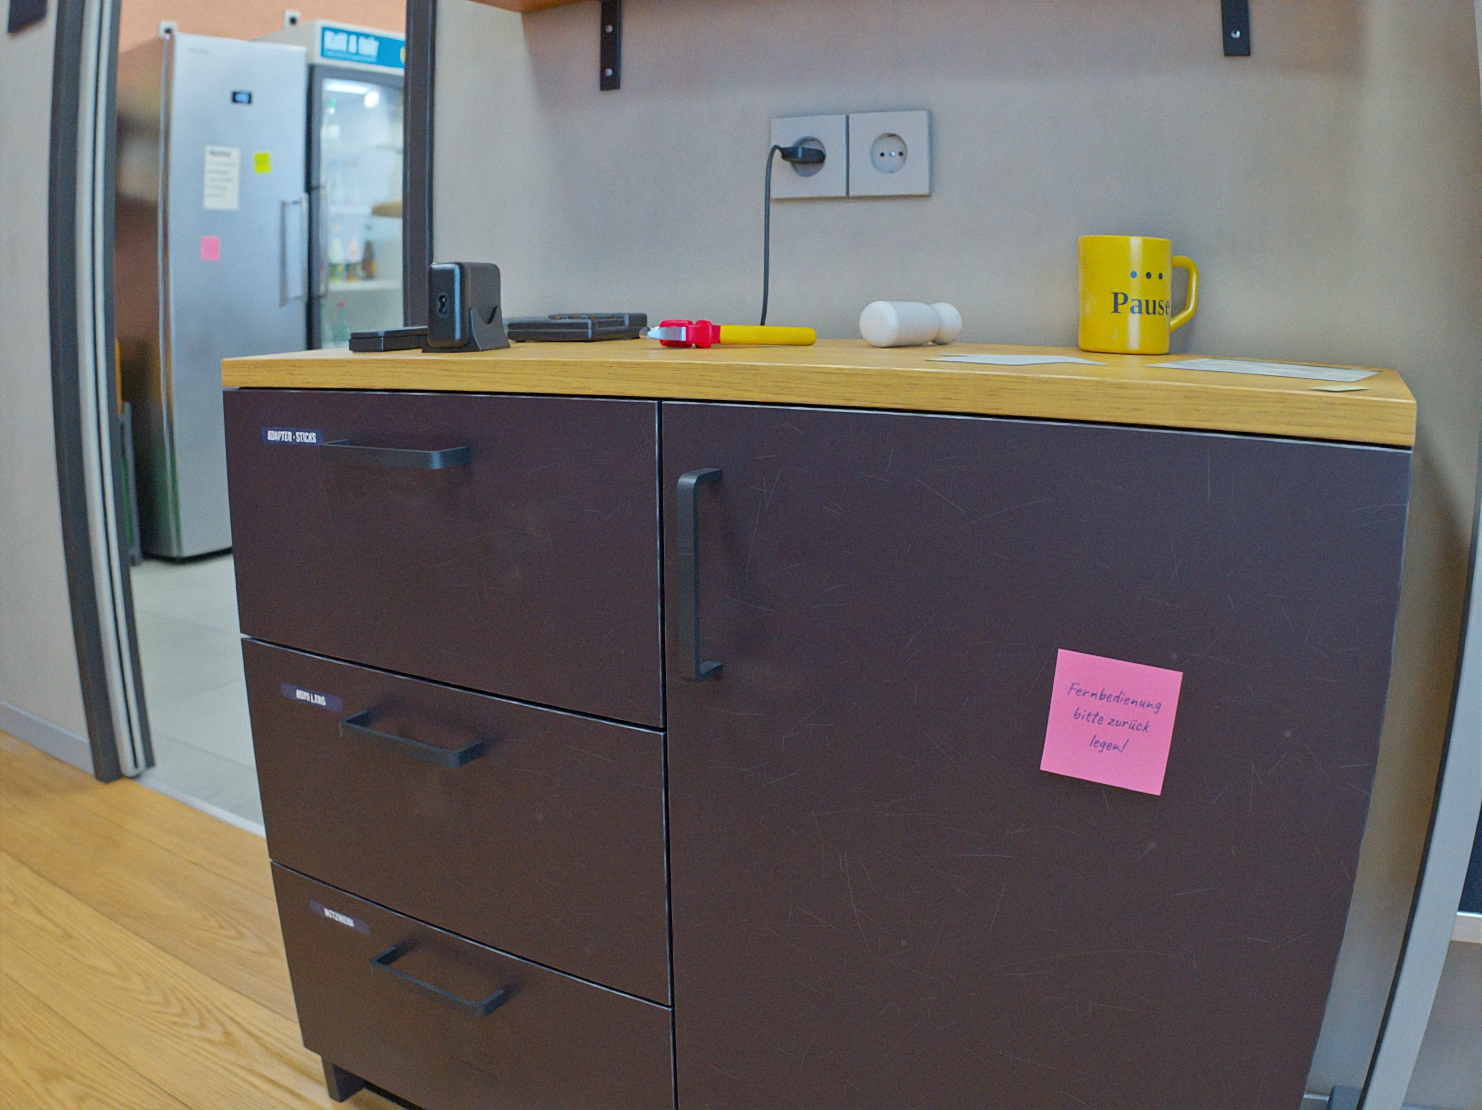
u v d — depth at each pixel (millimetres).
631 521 841
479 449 897
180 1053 1251
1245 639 653
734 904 855
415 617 959
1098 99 1032
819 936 825
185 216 3638
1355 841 635
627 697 868
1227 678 661
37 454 1989
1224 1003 688
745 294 1240
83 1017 1292
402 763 998
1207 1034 696
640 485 832
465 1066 1039
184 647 2927
